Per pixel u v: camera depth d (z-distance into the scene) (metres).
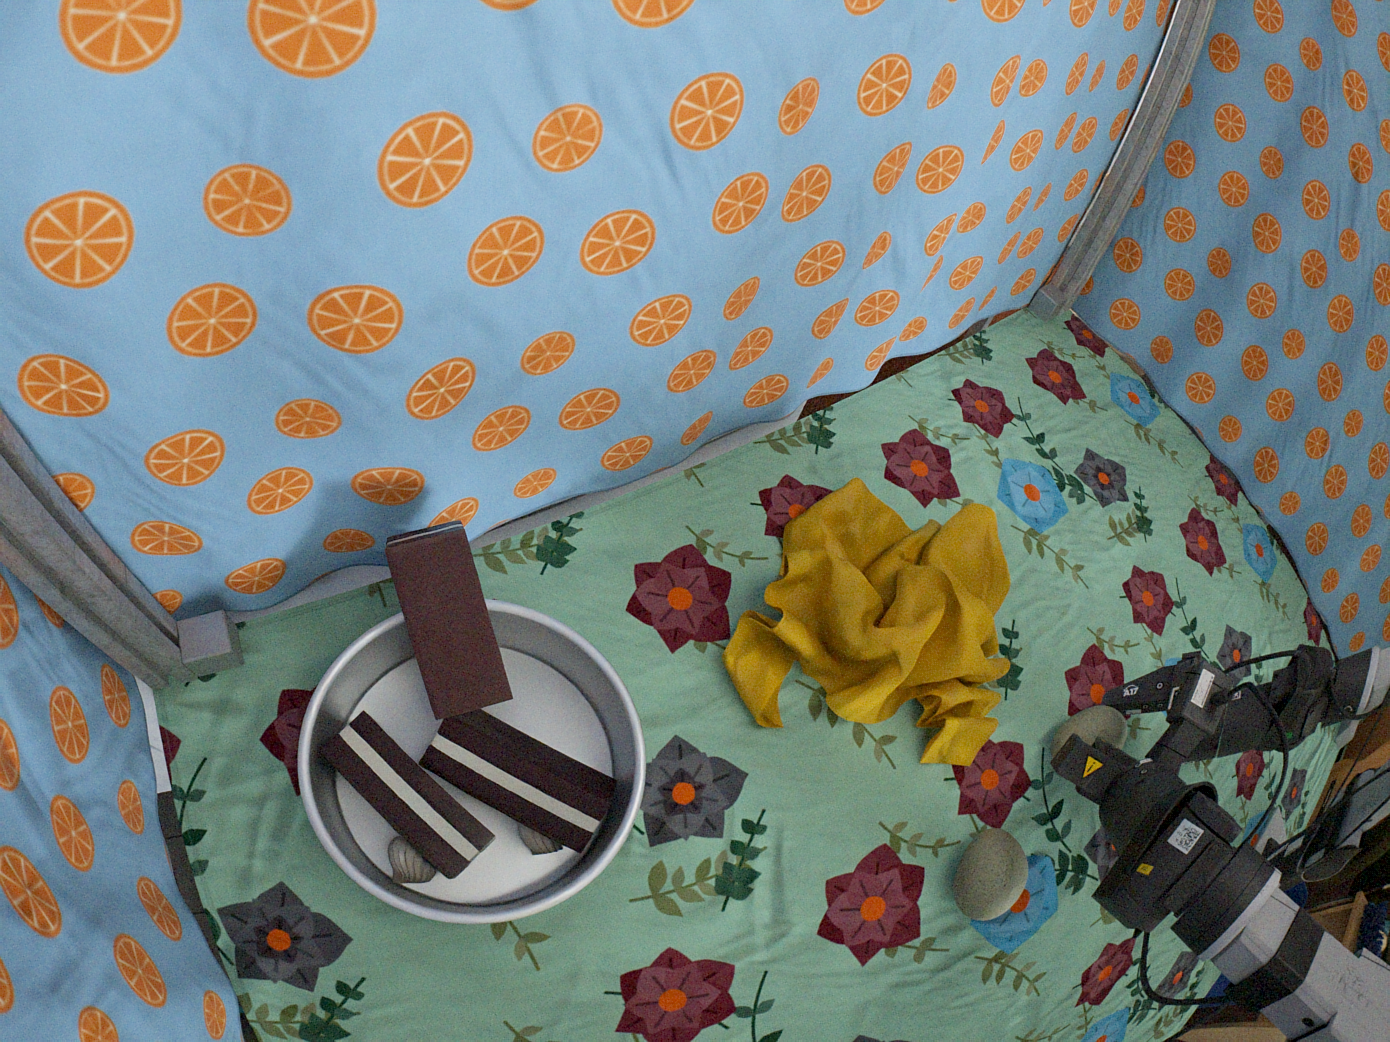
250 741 0.414
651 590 0.525
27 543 0.295
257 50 0.243
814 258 0.508
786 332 0.565
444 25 0.267
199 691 0.437
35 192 0.230
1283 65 0.417
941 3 0.373
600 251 0.400
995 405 0.677
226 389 0.351
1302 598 0.403
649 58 0.322
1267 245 0.496
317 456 0.420
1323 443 0.418
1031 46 0.459
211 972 0.263
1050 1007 0.178
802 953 0.300
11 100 0.204
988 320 1.517
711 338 0.501
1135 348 0.725
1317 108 0.379
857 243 0.508
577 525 0.571
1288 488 0.475
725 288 0.467
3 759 0.223
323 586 0.658
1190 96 0.563
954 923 0.291
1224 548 0.497
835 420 0.662
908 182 0.502
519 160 0.334
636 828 0.383
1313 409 0.438
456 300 0.370
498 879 0.353
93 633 0.354
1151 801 0.192
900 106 0.424
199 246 0.293
